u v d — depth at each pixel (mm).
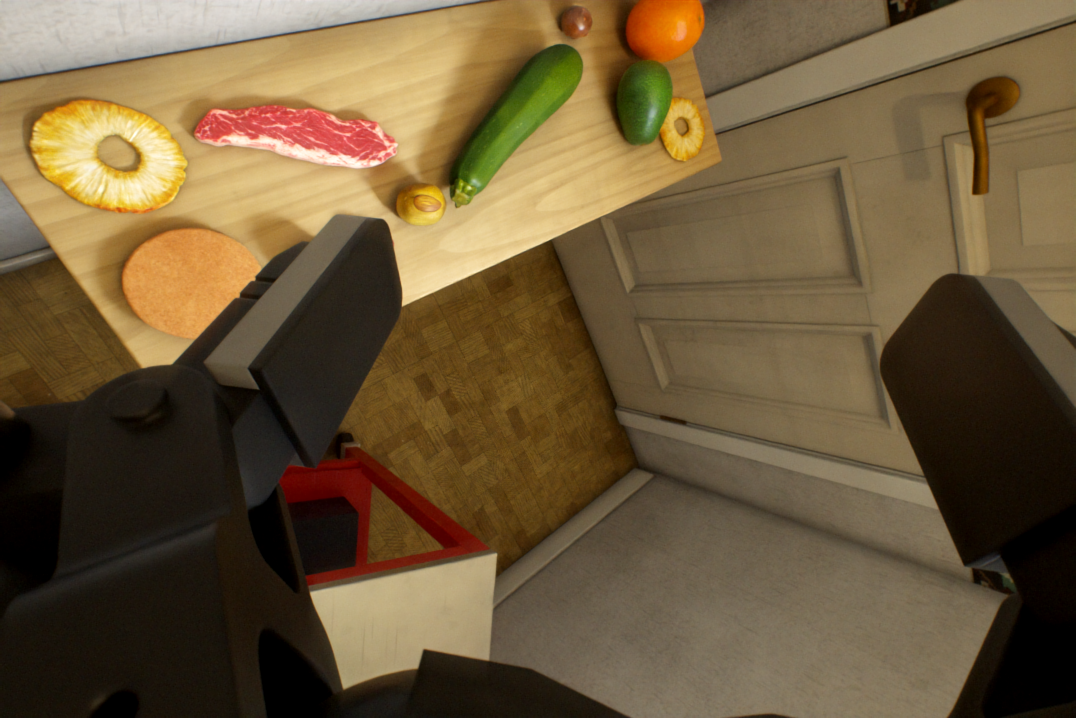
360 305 78
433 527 778
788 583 1199
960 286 71
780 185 946
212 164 381
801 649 1051
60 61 324
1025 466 57
